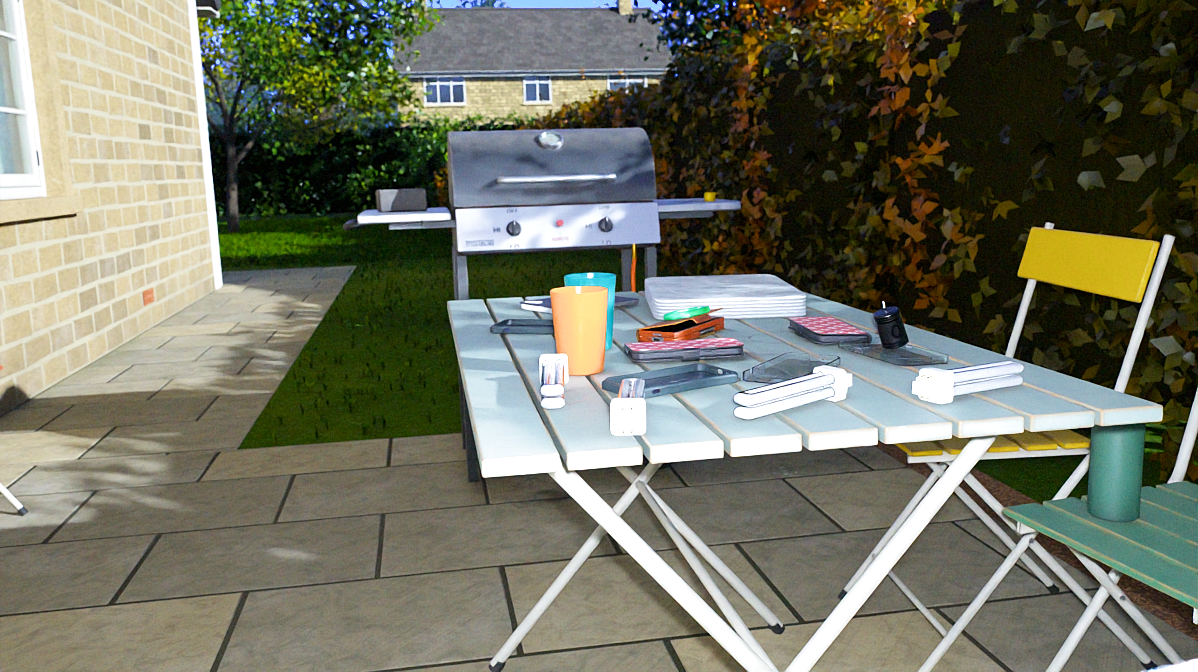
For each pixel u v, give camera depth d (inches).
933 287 165.22
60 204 189.86
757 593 87.71
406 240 546.85
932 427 37.50
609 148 119.20
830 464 124.06
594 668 75.44
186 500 117.50
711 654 77.11
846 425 37.57
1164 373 113.75
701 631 80.96
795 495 112.92
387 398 167.16
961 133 152.08
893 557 44.91
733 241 270.99
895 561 45.00
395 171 854.21
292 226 709.61
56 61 196.71
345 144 844.44
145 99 261.03
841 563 93.72
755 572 92.18
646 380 45.91
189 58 315.38
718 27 1116.03
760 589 88.51
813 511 107.65
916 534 44.95
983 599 69.54
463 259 116.48
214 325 254.92
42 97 194.11
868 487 114.96
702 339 53.15
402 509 112.23
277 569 96.20
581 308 46.95
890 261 170.84
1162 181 116.58
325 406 162.73
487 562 96.48
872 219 169.33
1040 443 69.09
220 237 611.94
